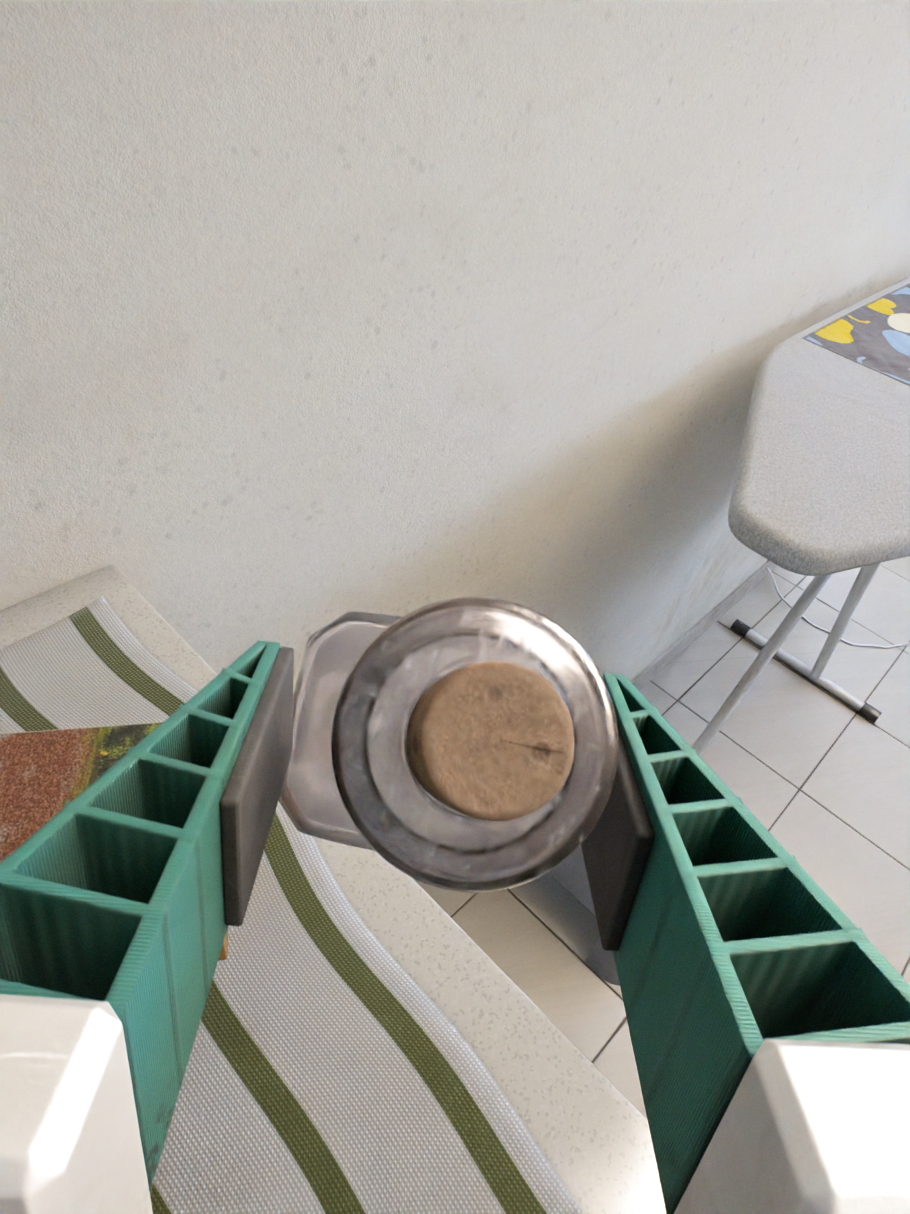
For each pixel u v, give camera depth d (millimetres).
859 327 995
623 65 519
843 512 662
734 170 710
